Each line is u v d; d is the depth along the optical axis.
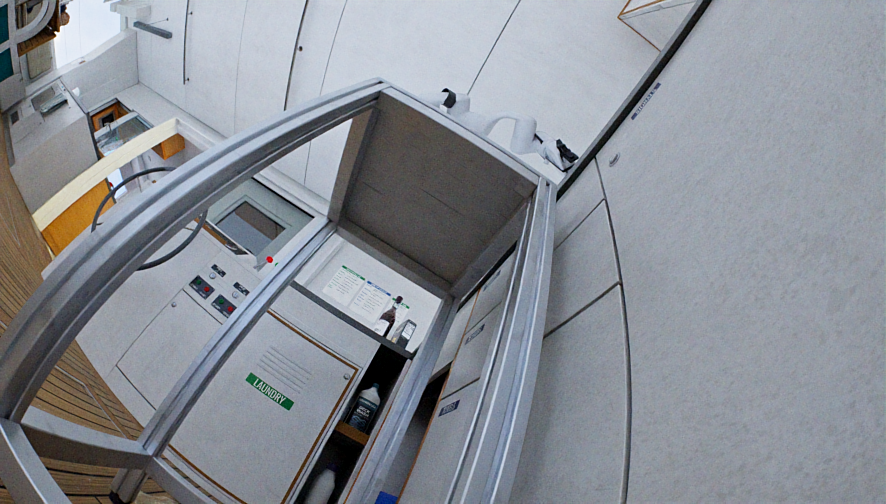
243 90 2.081
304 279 1.951
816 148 0.091
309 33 1.638
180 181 0.219
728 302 0.142
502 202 0.604
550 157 0.922
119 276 0.161
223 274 1.195
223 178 0.255
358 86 0.464
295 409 0.929
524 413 0.235
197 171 0.236
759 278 0.123
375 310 2.163
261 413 0.861
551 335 0.354
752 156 0.157
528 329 0.306
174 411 0.336
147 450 0.267
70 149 1.142
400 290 2.367
